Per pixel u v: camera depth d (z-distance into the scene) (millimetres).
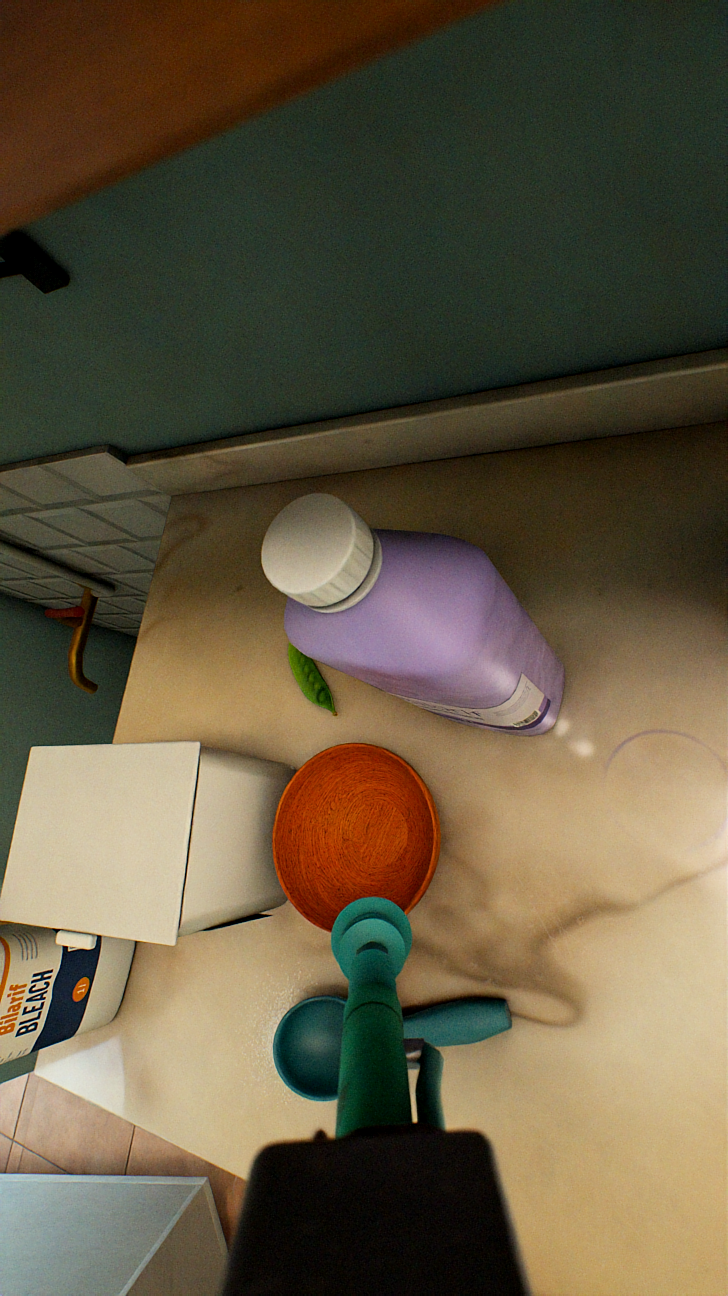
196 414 494
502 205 289
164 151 52
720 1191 297
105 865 359
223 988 441
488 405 417
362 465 514
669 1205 304
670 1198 305
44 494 667
